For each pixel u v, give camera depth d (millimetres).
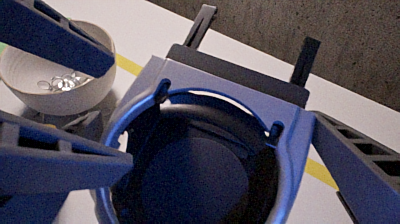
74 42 123
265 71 559
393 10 719
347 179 110
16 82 461
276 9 892
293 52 957
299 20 873
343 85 932
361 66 858
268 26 947
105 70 137
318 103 513
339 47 858
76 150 87
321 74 951
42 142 81
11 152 69
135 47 600
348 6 771
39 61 508
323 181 427
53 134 81
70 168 82
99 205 131
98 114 149
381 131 479
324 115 143
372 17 756
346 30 814
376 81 862
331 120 137
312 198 412
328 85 538
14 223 83
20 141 79
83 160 83
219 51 593
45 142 82
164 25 642
